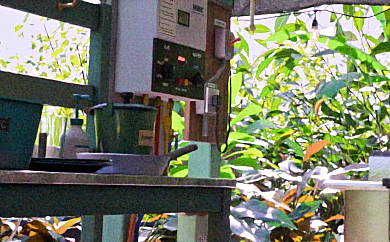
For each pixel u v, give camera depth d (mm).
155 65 2869
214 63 3502
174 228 5709
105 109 2551
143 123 2565
